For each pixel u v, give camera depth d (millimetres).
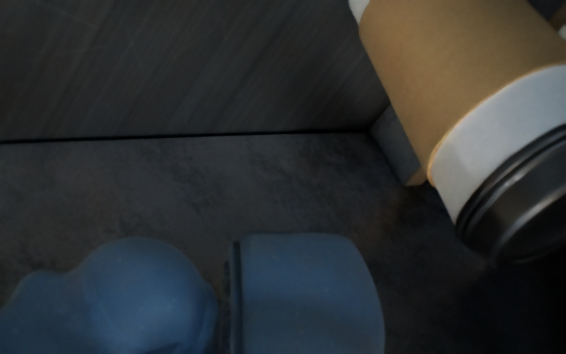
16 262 330
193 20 354
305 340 139
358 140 460
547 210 321
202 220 383
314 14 382
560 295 464
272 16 372
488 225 322
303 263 151
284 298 146
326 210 421
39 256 336
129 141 390
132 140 391
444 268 435
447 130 329
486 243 326
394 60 349
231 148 416
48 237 343
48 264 336
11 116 350
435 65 335
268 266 150
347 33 401
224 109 405
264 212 402
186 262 146
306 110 433
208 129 411
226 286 155
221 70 384
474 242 333
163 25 349
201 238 377
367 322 153
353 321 149
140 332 140
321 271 152
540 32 335
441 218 455
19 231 338
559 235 353
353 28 401
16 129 357
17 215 342
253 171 414
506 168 312
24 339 138
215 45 371
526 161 310
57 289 147
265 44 384
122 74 360
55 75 344
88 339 139
